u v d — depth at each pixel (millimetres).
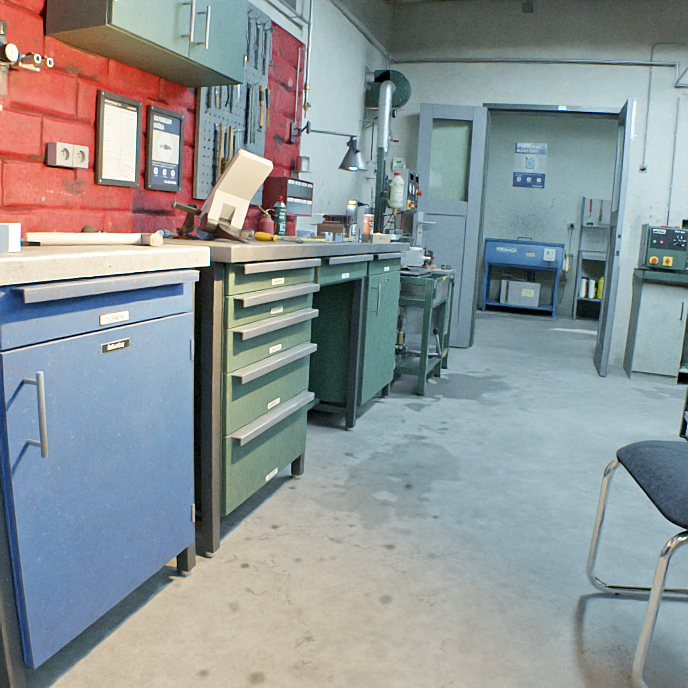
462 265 5088
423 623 1473
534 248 7541
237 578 1631
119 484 1255
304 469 2431
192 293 1486
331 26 3739
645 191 4567
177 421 1448
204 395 1632
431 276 4026
